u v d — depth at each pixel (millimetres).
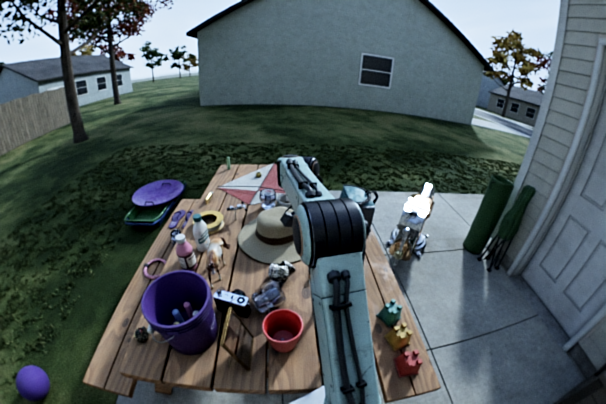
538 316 1395
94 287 1451
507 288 1693
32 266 1441
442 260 2027
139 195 2411
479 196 3262
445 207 2888
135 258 1795
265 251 959
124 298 991
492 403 918
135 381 684
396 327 910
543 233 1549
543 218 1471
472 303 1589
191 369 532
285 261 890
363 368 198
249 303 751
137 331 562
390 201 2928
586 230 1154
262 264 912
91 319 1218
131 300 991
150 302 546
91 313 1257
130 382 659
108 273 1599
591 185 1109
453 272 1892
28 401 595
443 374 1134
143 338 563
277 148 4398
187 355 565
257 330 668
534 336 1248
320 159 4009
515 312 1466
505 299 1592
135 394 905
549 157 1410
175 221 1576
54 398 695
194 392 1001
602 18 656
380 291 1191
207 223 1110
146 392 933
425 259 2037
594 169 1079
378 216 2618
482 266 1949
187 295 658
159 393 949
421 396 1034
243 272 868
